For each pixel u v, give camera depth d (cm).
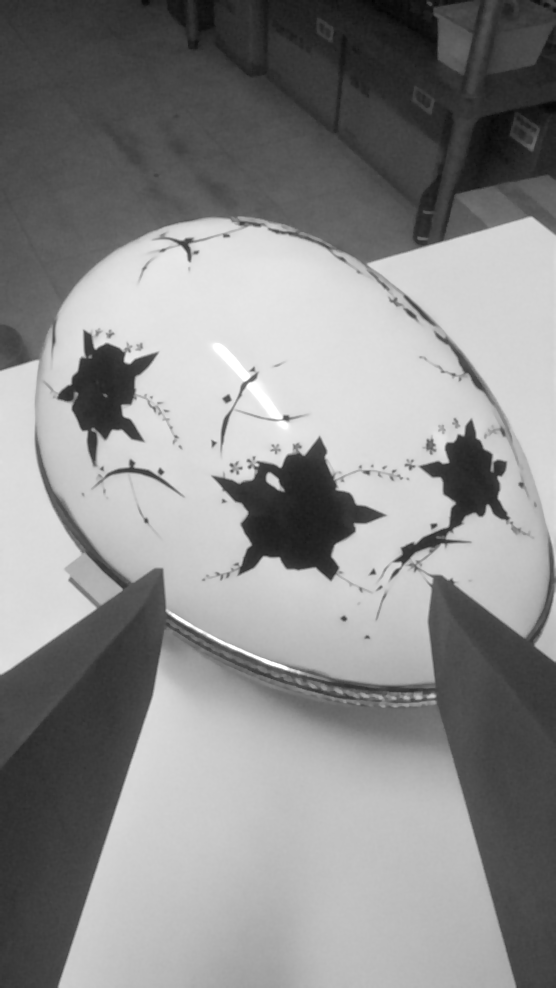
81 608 21.3
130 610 10.8
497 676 9.2
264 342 13.7
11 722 7.9
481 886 17.1
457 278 32.1
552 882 7.9
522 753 8.5
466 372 15.3
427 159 173.9
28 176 187.2
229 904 16.7
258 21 217.6
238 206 181.9
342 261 15.7
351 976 15.9
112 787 10.3
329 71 197.7
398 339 14.4
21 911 7.8
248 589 14.0
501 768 9.2
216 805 18.0
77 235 171.4
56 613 21.2
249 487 13.4
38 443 17.7
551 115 154.9
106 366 14.5
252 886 16.9
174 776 18.4
